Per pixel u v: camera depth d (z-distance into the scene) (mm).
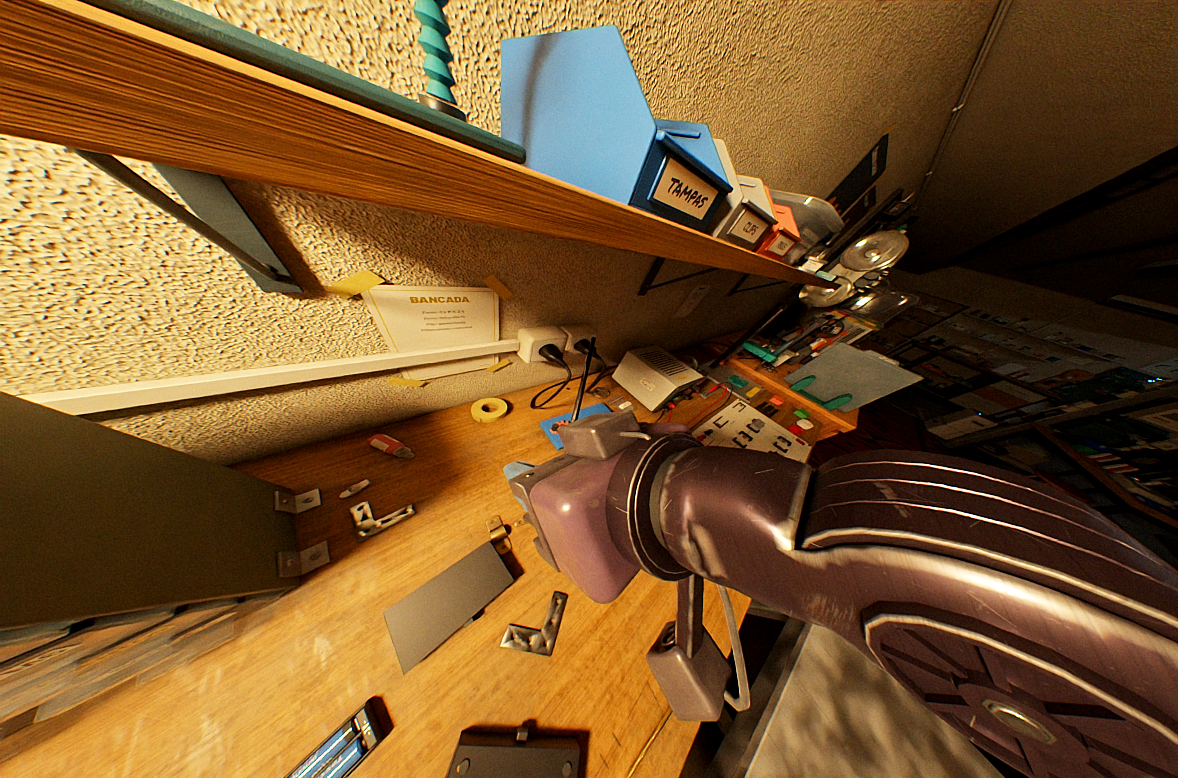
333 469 357
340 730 201
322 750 191
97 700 190
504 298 359
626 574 85
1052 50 498
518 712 236
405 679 234
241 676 213
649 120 112
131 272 172
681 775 654
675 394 584
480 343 403
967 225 1487
